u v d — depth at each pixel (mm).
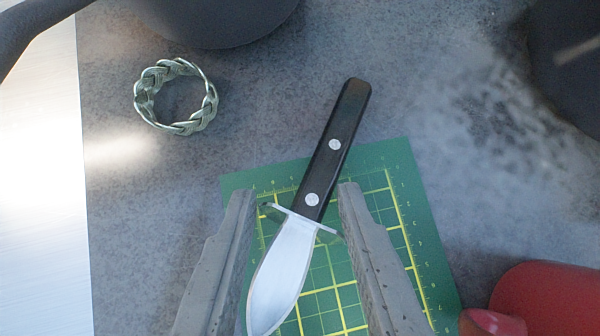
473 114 176
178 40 159
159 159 166
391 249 90
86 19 188
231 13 136
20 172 175
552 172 167
